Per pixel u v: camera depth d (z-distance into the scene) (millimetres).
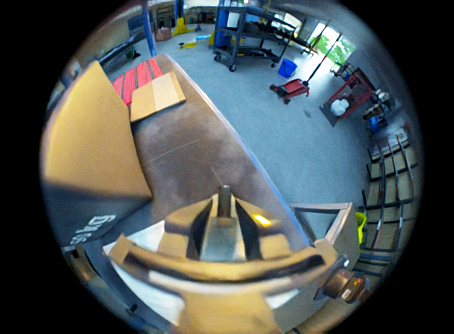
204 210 95
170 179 141
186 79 200
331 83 2124
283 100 1100
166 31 1231
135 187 94
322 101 1371
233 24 824
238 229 137
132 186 89
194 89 193
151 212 123
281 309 99
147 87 171
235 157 165
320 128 1104
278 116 1000
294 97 1175
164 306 57
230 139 172
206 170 153
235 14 620
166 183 139
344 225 200
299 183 837
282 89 974
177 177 144
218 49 928
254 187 157
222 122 178
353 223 208
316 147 990
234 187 153
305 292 123
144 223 116
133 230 107
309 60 2531
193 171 150
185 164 151
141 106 158
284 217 151
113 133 81
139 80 181
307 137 1000
